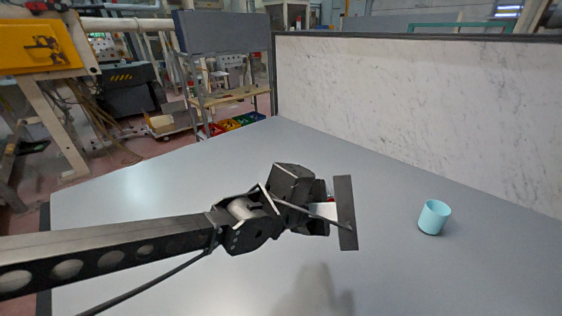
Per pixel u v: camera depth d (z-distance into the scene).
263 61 6.888
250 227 0.284
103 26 2.800
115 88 3.587
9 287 0.155
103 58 3.182
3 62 1.768
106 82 3.475
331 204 0.363
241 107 4.617
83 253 0.170
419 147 1.002
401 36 0.872
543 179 0.744
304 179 0.334
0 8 1.738
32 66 1.881
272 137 1.339
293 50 1.325
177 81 5.837
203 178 0.986
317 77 1.271
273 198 0.340
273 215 0.343
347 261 0.631
